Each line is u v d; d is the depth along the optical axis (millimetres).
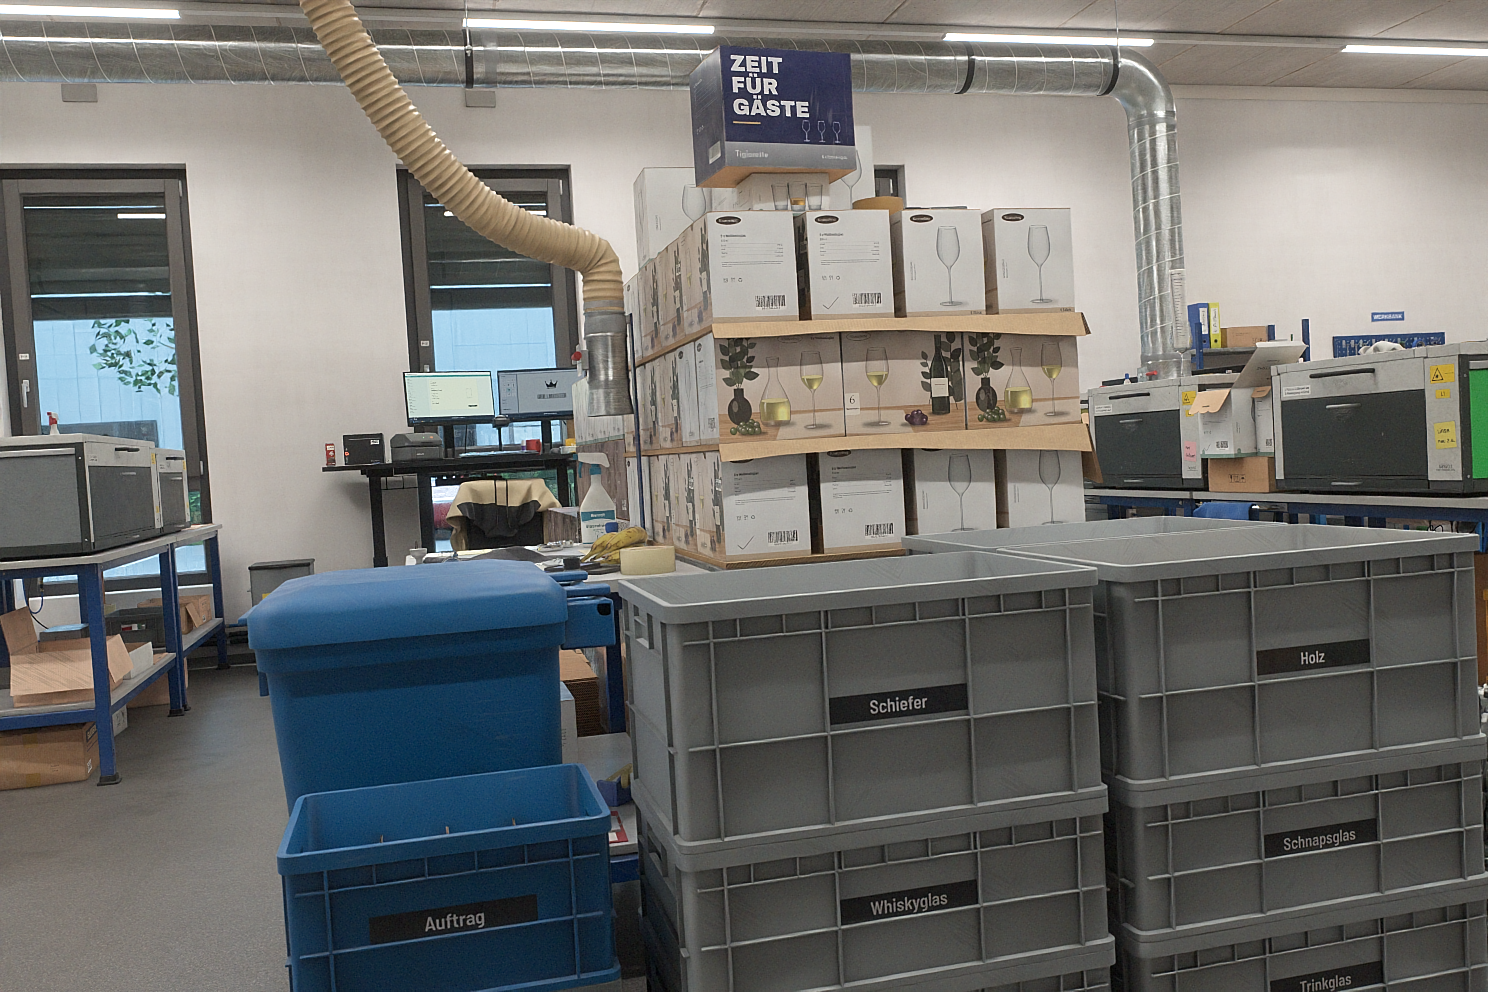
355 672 1847
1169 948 1723
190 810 4172
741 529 2504
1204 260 9067
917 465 2595
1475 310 9677
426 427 7835
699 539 2727
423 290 7811
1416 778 1829
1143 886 1721
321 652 1824
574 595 1991
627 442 3577
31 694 4627
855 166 2594
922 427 2595
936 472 2606
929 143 8510
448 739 1889
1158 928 1727
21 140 7123
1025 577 1655
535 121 7844
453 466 7315
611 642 1975
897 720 1623
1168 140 6002
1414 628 1822
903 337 2579
